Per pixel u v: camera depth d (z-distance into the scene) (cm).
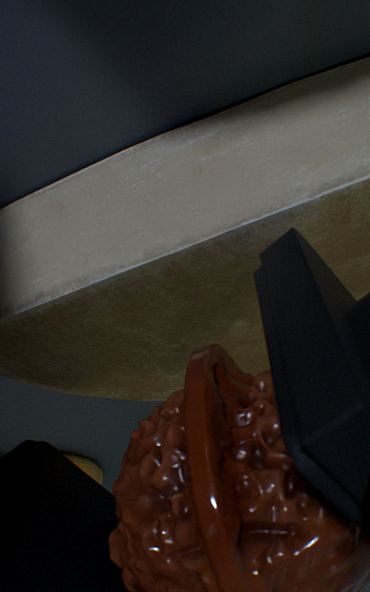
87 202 11.3
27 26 9.1
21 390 18.2
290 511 6.1
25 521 7.2
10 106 10.3
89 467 22.8
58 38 9.4
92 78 10.2
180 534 6.3
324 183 9.6
